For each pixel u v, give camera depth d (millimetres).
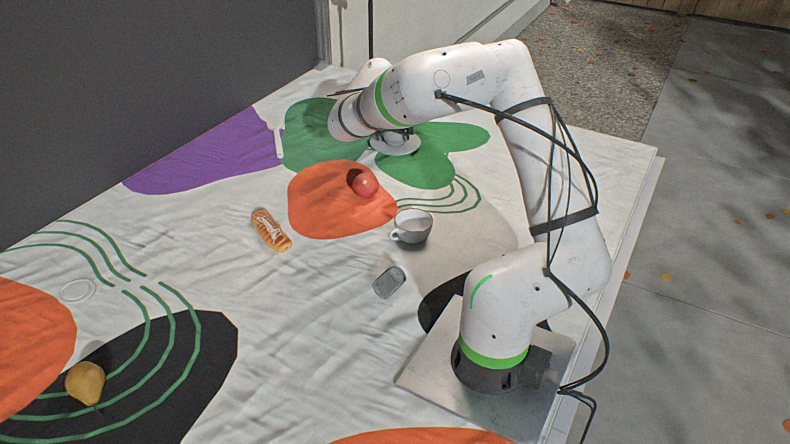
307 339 1199
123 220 1497
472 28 4077
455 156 1784
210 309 1259
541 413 1062
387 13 2930
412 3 3137
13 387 1094
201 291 1302
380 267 1378
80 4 1369
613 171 1736
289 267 1371
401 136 1755
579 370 1156
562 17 5523
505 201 1602
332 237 1462
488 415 1056
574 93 4212
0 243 1381
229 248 1420
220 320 1235
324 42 2227
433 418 1059
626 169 1747
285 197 1594
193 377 1119
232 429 1033
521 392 1097
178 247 1419
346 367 1145
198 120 1819
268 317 1245
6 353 1156
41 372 1121
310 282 1332
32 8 1278
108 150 1562
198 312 1252
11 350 1162
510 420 1049
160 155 1727
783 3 5151
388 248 1433
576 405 1092
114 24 1462
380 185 1650
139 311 1250
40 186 1424
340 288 1319
